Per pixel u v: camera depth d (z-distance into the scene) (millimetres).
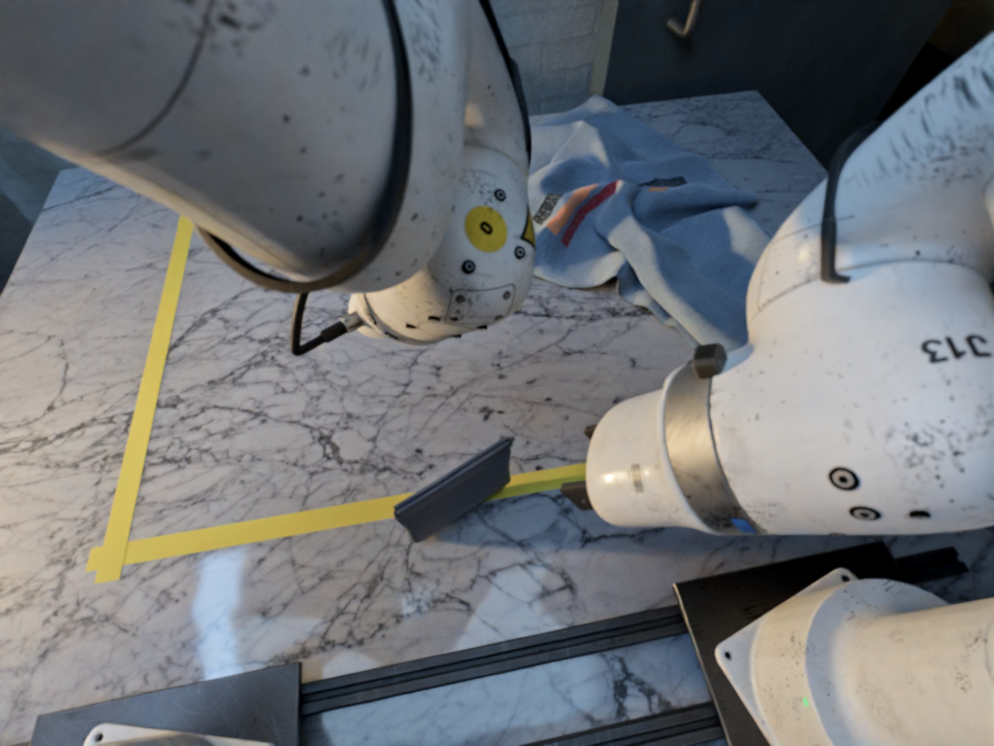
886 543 417
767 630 344
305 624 389
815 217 168
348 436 475
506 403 493
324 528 428
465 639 382
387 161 127
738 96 789
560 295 568
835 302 162
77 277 591
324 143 110
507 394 499
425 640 382
